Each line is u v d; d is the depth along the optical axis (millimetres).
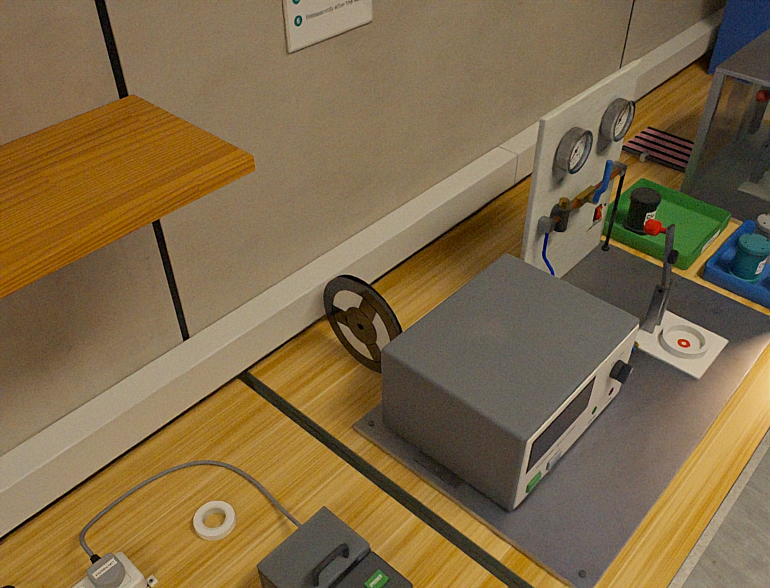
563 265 1349
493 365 972
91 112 803
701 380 1167
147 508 1008
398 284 1377
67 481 962
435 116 1315
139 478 1047
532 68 1498
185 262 1020
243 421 1127
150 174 700
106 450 991
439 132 1348
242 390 1176
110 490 1031
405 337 1014
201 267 1048
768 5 1899
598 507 990
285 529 983
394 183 1314
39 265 600
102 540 970
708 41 2073
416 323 1036
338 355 1235
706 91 2015
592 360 977
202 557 951
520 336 1014
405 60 1181
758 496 2040
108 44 791
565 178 1177
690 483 1031
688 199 1545
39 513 1024
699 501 1008
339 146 1155
